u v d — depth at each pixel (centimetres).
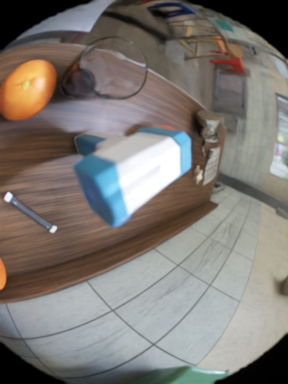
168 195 46.6
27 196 18.8
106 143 15.5
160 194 43.3
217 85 177.6
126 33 65.9
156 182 11.2
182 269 34.2
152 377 5.7
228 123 178.6
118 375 7.7
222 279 30.9
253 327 14.1
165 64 109.2
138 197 10.4
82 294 23.2
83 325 16.9
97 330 16.7
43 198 21.0
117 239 37.7
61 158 20.9
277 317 12.5
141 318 20.7
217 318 19.9
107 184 9.1
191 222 54.3
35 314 14.9
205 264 36.3
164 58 104.3
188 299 25.5
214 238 48.9
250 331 13.4
